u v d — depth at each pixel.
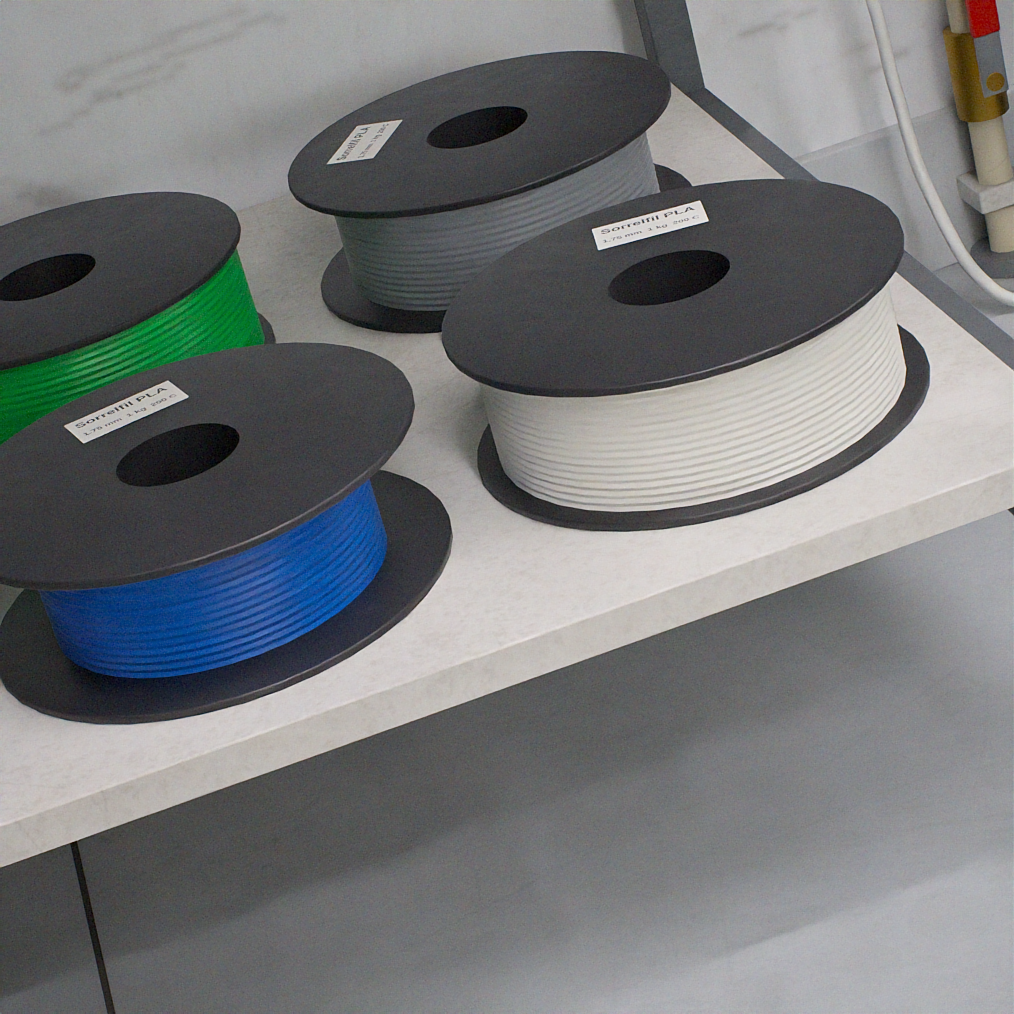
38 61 1.573
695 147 1.485
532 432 1.138
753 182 1.241
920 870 1.210
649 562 1.095
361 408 1.130
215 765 1.054
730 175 1.437
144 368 1.300
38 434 1.190
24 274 1.386
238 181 1.630
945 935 1.166
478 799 1.348
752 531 1.096
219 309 1.330
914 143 1.642
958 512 1.092
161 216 1.399
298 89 1.617
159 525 1.080
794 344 1.087
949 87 1.720
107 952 1.311
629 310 1.150
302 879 1.324
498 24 1.632
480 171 1.341
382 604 1.111
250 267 1.492
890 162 1.717
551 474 1.142
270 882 1.329
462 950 1.242
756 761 1.317
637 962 1.202
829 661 1.379
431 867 1.306
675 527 1.115
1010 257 1.716
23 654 1.150
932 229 1.742
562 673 1.433
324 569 1.106
